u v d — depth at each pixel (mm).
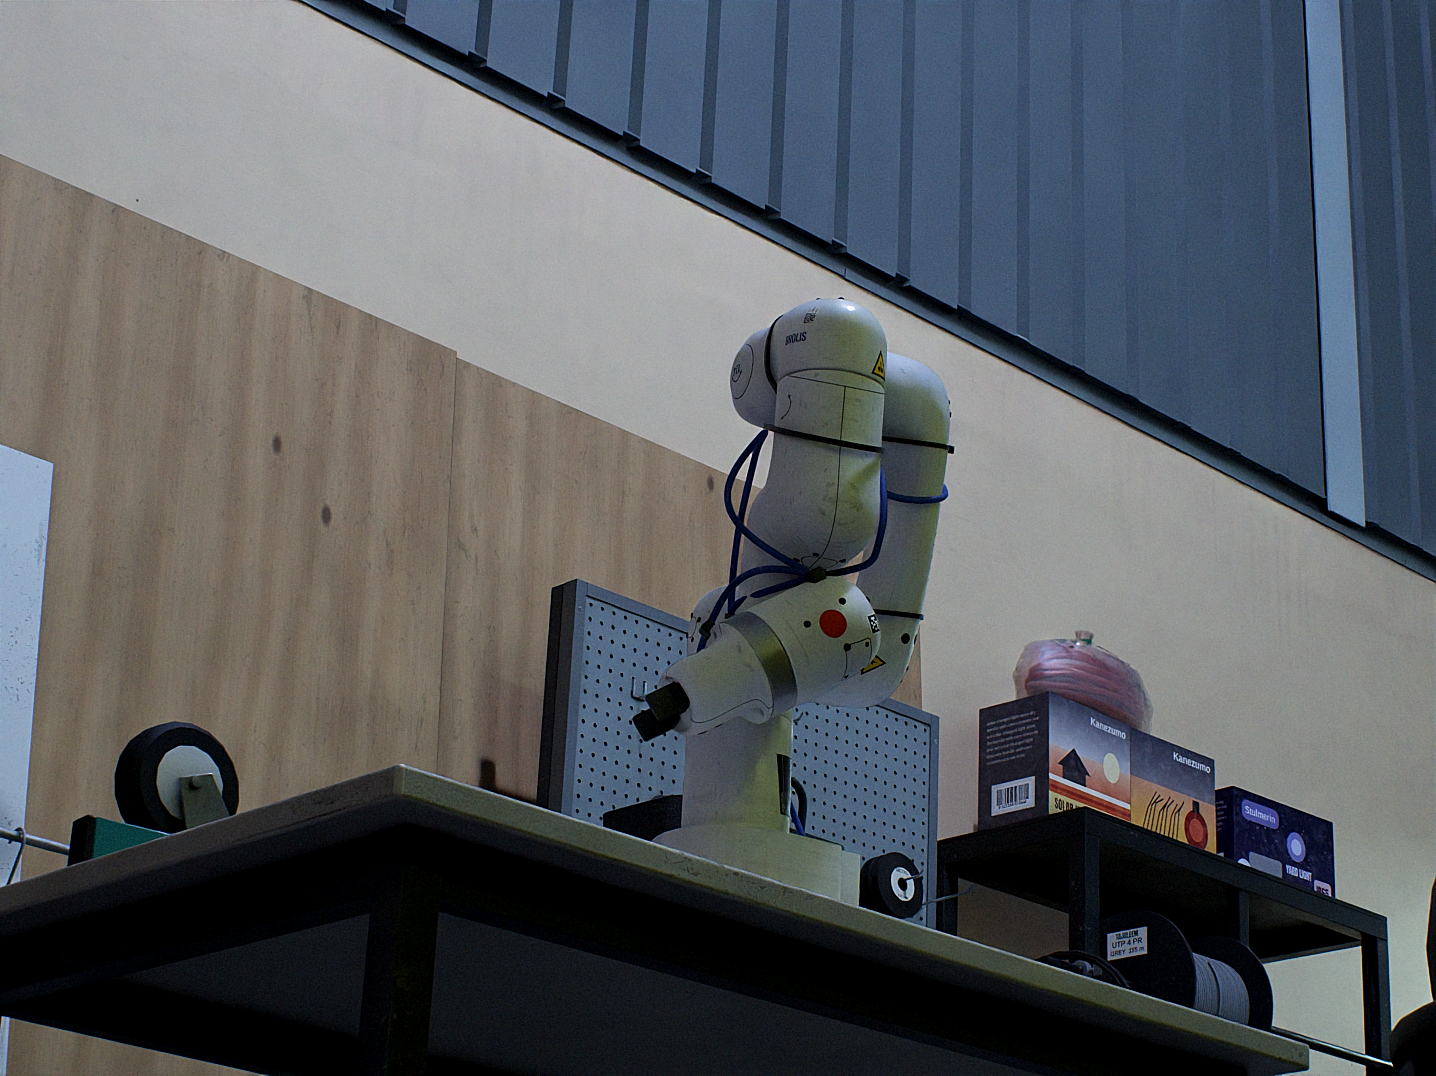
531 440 4980
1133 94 6692
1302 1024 6217
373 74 4966
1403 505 7089
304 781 4366
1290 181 7099
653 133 5453
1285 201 7057
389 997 1643
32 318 4268
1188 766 5586
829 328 2071
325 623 4494
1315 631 6649
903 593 2175
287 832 1715
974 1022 1998
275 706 4371
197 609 4322
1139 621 6162
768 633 1988
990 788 5348
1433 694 6956
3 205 4294
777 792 2095
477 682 4712
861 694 2174
